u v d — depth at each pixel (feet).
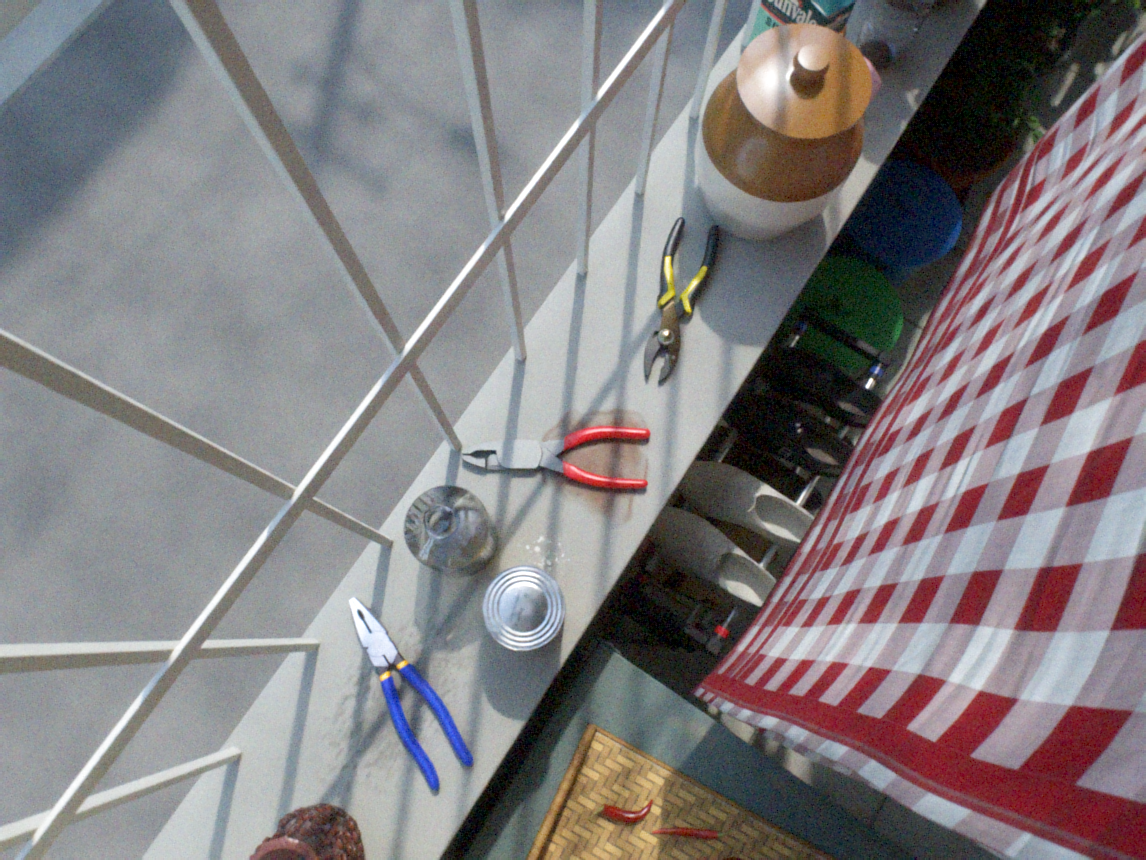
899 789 0.997
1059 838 0.706
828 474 4.214
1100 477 1.082
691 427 2.832
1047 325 1.613
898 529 1.783
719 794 2.958
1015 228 2.512
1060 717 0.871
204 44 0.869
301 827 2.289
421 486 2.779
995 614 1.154
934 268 6.557
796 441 4.111
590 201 2.499
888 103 3.174
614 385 2.873
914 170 5.701
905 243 5.532
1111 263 1.473
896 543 1.740
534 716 5.668
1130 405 1.114
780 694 1.751
